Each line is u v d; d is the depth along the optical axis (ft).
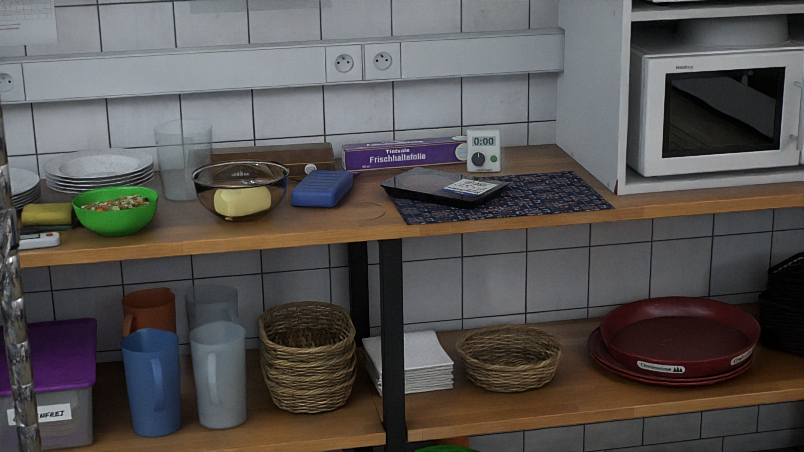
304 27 9.426
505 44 9.567
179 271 9.818
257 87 9.327
